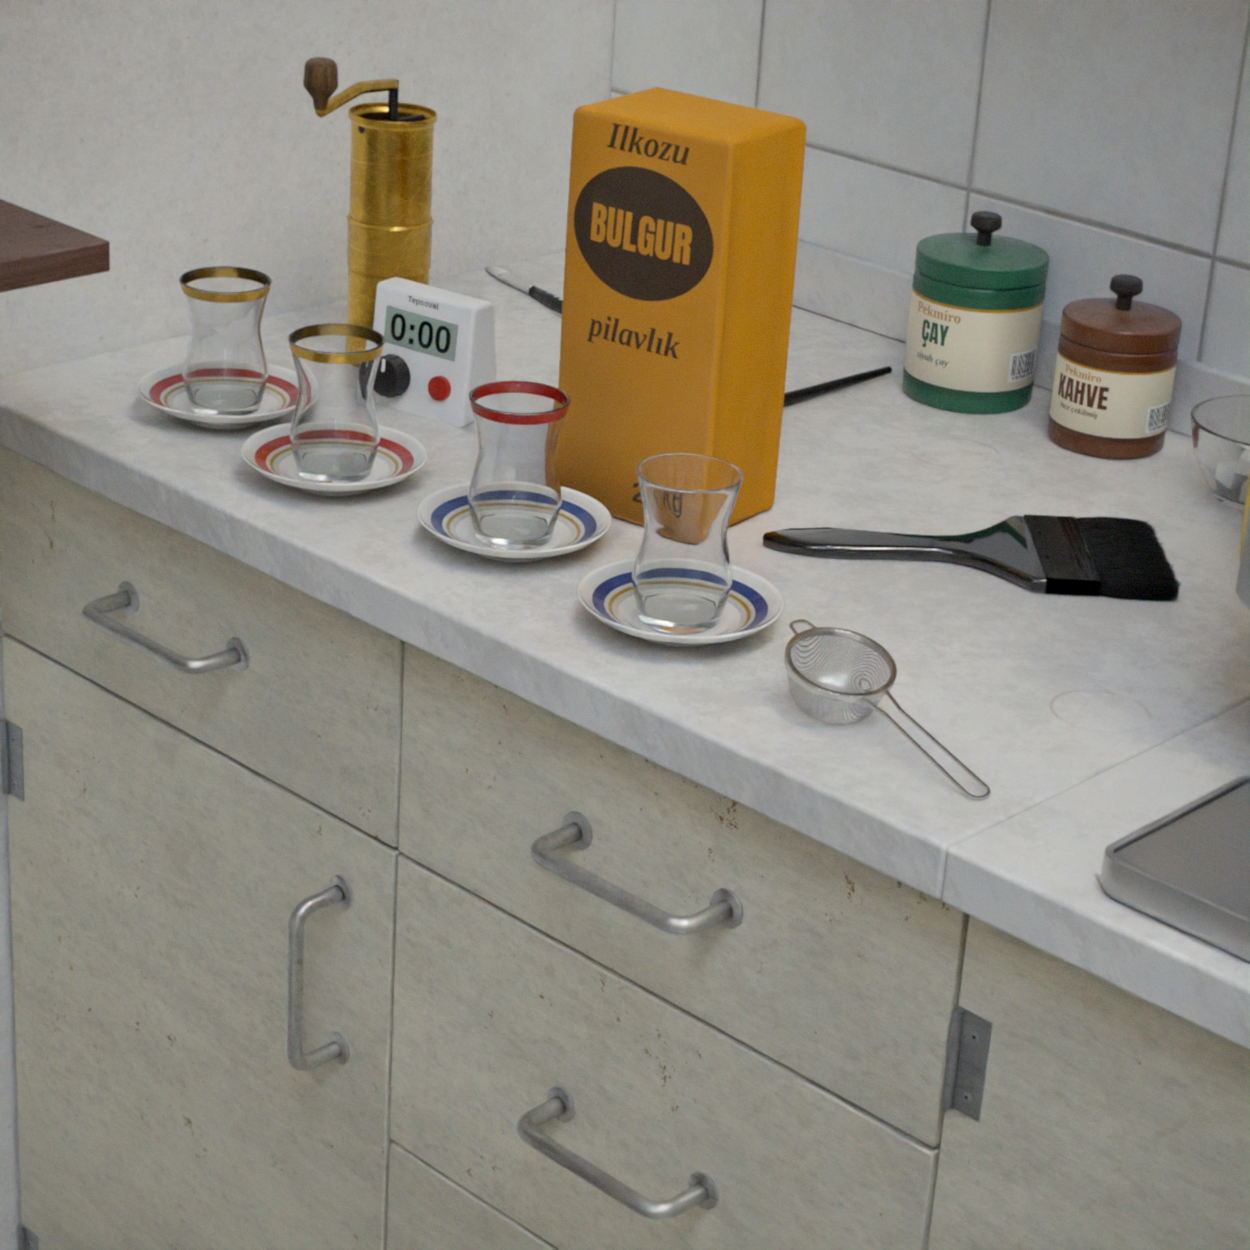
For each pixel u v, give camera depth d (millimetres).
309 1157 1769
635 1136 1534
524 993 1571
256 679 1678
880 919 1359
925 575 1588
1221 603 1576
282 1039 1757
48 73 1763
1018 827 1307
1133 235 1836
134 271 1864
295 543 1578
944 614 1537
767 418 1624
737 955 1438
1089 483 1745
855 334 2001
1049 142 1864
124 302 1866
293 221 1951
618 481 1624
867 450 1776
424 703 1569
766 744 1373
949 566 1603
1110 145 1831
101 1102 1936
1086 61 1827
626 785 1466
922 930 1341
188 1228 1896
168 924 1817
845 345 1976
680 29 2072
